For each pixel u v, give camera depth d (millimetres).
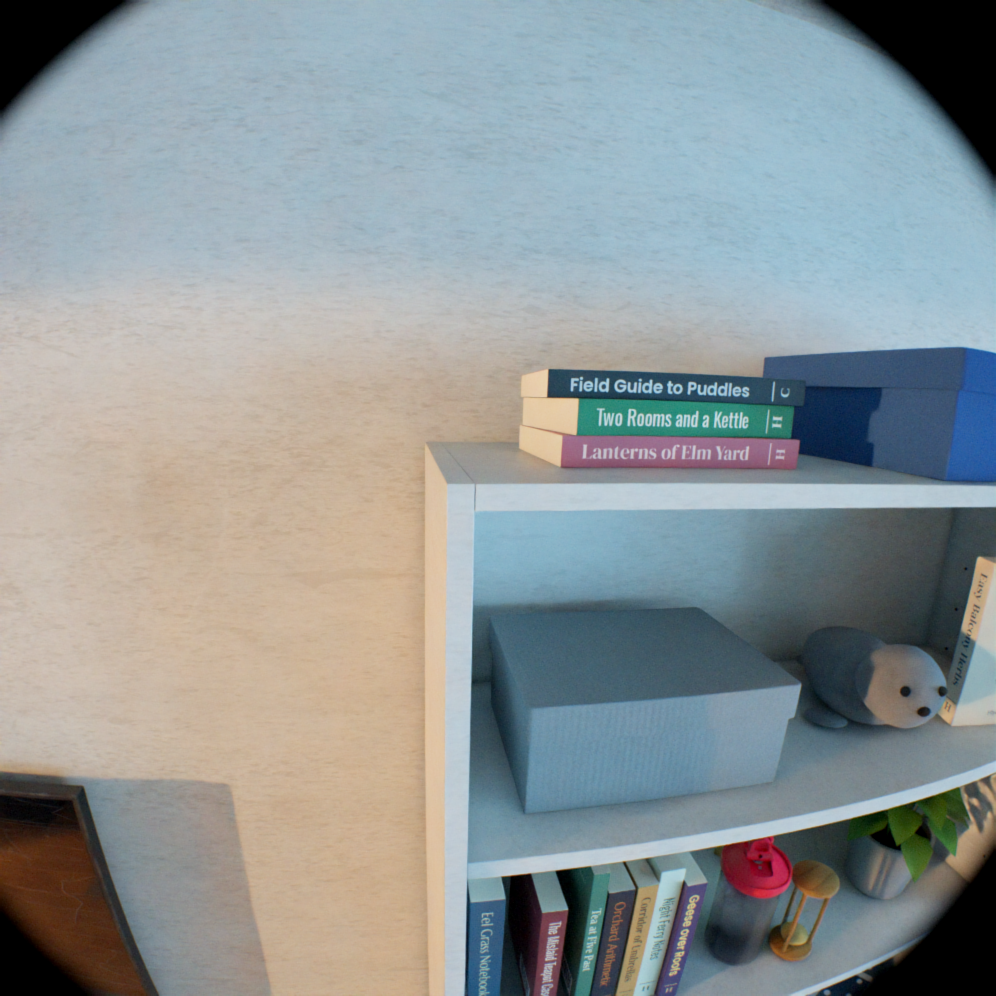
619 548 661
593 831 435
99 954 670
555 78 563
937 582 748
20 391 559
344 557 652
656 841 423
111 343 564
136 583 625
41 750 654
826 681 578
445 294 602
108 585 621
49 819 611
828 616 729
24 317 543
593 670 489
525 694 448
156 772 682
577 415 404
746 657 514
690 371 659
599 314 629
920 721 479
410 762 727
